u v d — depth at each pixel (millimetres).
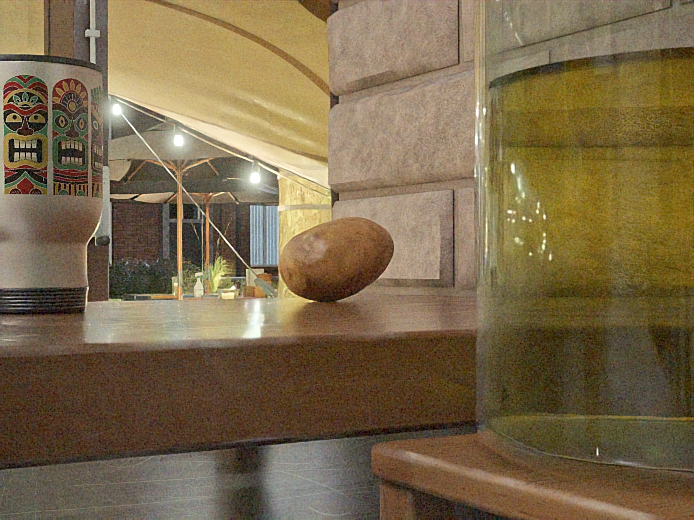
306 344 469
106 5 2431
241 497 520
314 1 3733
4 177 671
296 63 4044
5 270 682
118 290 14542
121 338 452
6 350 409
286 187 5729
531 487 381
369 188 1175
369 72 1156
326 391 474
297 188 5688
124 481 492
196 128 5524
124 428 430
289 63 4056
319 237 869
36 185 673
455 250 1045
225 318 616
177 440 441
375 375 486
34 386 413
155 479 499
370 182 1159
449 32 1042
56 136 678
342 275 868
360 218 905
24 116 671
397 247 1116
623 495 361
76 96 687
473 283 1012
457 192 1043
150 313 684
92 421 424
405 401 493
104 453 426
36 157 673
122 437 430
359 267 873
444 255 1048
